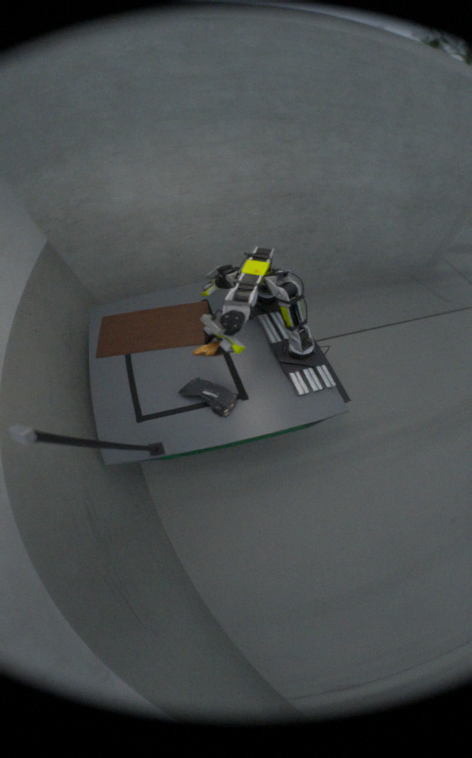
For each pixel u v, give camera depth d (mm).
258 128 864
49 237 1238
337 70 407
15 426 320
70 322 1433
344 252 2211
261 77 485
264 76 478
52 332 1194
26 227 992
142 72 346
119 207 1227
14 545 395
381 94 559
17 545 405
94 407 1032
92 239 1399
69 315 1439
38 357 1012
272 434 1543
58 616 271
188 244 1725
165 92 516
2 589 226
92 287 1843
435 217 1814
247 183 1288
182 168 1071
